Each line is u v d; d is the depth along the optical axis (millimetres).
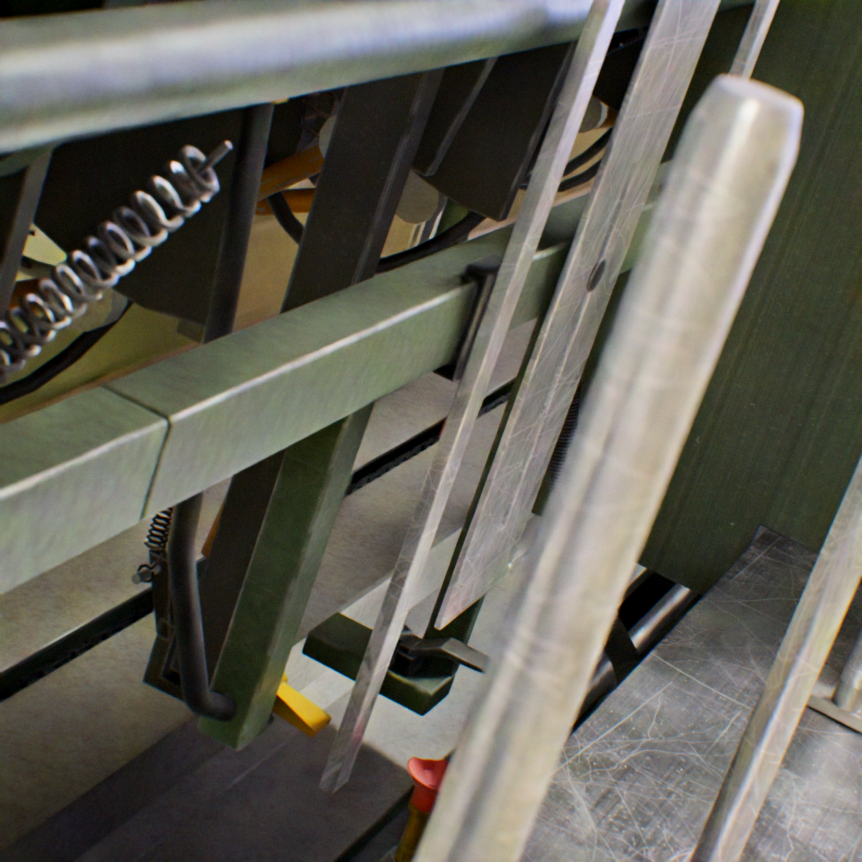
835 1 1080
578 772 849
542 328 797
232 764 1094
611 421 290
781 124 276
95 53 439
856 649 957
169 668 933
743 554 1110
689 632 1002
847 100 1088
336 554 1363
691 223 279
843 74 1086
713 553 1166
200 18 484
